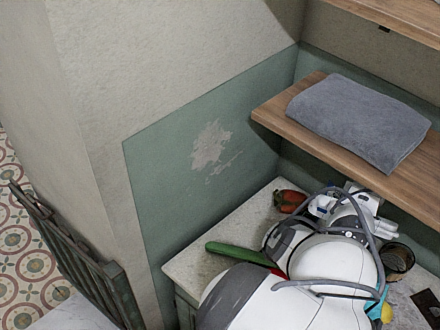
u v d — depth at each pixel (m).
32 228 2.068
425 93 0.842
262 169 1.275
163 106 0.780
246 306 0.441
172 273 1.116
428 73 0.811
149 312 1.328
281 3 0.844
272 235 0.813
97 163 0.744
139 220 0.952
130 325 1.325
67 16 0.529
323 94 0.849
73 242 1.165
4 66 0.766
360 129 0.786
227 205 1.249
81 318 1.772
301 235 0.661
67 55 0.566
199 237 1.193
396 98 0.897
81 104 0.638
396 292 1.083
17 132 1.002
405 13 0.562
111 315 1.617
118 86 0.671
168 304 1.397
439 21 0.552
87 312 1.792
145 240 1.026
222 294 0.450
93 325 1.754
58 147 0.815
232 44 0.814
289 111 0.850
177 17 0.669
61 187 1.002
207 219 1.208
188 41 0.722
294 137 0.847
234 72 0.876
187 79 0.783
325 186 1.236
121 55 0.636
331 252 0.503
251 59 0.891
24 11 0.552
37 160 1.019
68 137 0.732
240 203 1.310
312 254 0.512
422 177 0.779
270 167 1.310
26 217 2.111
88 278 1.402
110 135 0.725
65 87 0.605
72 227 1.210
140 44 0.649
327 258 0.499
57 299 1.826
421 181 0.773
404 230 1.112
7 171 2.309
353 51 0.905
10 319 1.751
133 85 0.693
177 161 0.920
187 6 0.669
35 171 1.117
